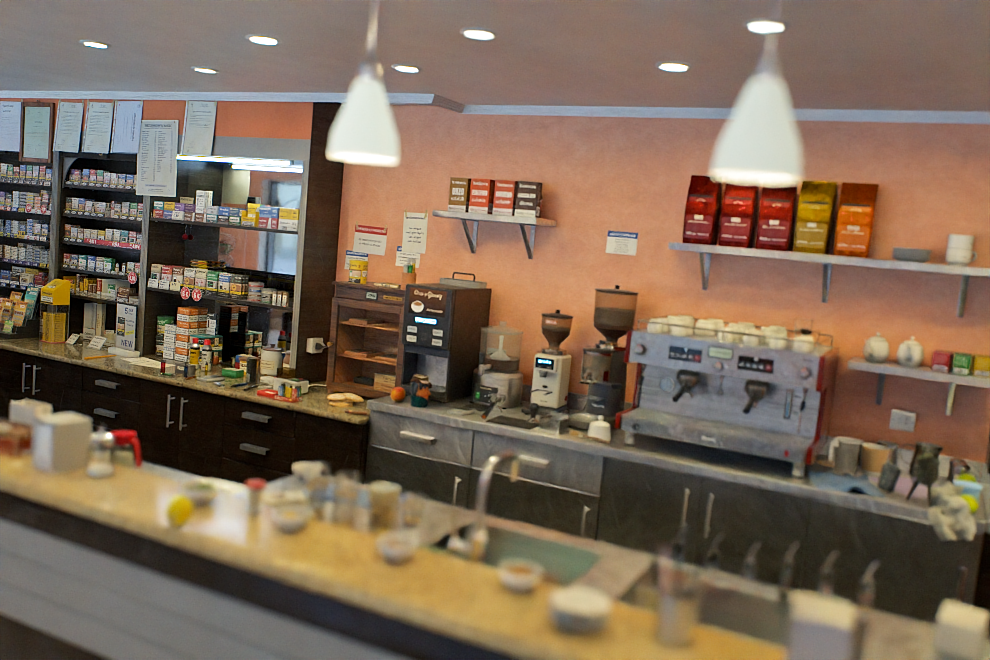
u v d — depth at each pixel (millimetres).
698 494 3395
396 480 4028
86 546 2201
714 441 3387
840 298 3711
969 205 3478
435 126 4559
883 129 3604
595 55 3017
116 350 5149
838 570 3153
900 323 3612
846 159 3674
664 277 4050
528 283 4364
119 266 5654
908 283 3591
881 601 3093
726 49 2762
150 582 2118
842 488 3174
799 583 3241
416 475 3978
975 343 3492
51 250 5511
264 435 4308
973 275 3275
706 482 3379
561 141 4247
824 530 3168
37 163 5965
